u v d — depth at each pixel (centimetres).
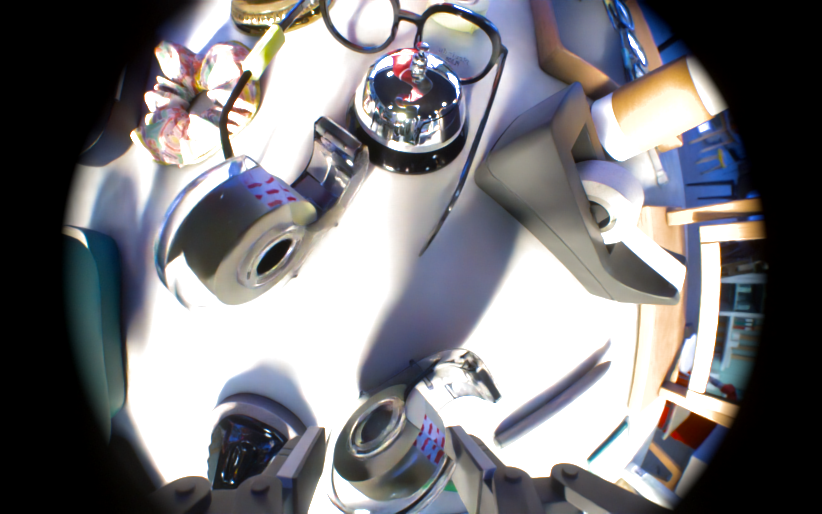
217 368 10.5
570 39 13.5
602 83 12.5
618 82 14.7
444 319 12.8
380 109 8.6
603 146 13.4
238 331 10.8
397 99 8.1
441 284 12.7
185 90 8.5
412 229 12.3
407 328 12.4
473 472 5.3
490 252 13.1
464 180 8.6
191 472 9.9
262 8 8.4
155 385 9.5
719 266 9.8
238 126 9.9
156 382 9.6
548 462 15.1
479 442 7.3
